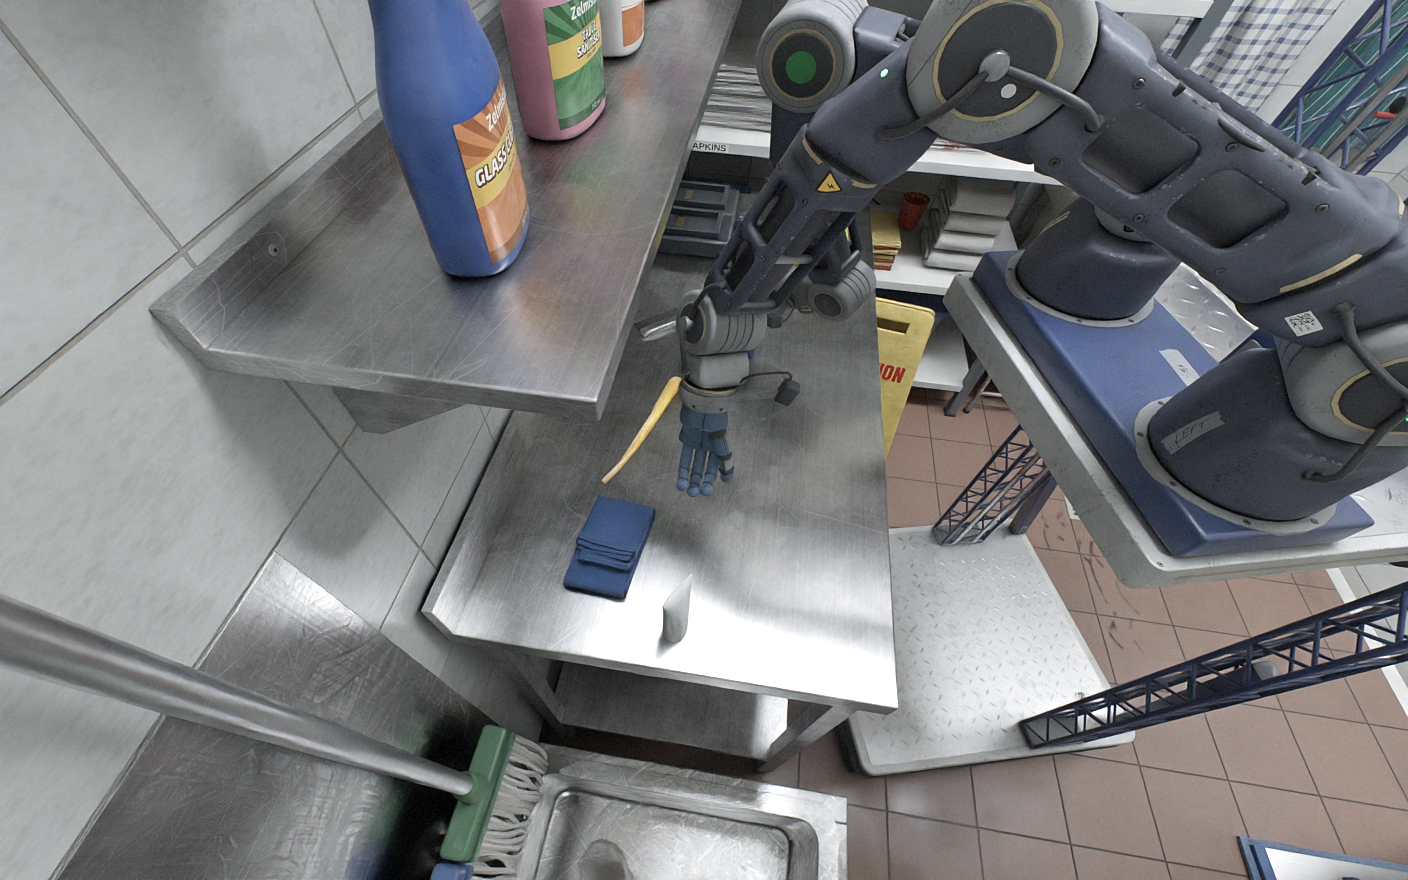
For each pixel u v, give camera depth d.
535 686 0.986
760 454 0.888
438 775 0.626
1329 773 1.410
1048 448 0.624
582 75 0.473
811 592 0.752
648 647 0.704
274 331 0.345
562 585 0.751
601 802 1.268
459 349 0.339
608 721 1.246
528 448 0.872
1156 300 0.679
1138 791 1.378
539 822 1.163
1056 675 1.365
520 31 0.429
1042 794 1.371
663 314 1.075
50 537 0.284
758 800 1.072
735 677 0.685
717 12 0.713
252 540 0.410
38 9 0.248
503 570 0.762
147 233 0.307
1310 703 1.509
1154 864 1.292
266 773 0.456
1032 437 0.647
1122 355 0.619
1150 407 0.572
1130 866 1.289
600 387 0.323
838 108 0.406
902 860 1.287
